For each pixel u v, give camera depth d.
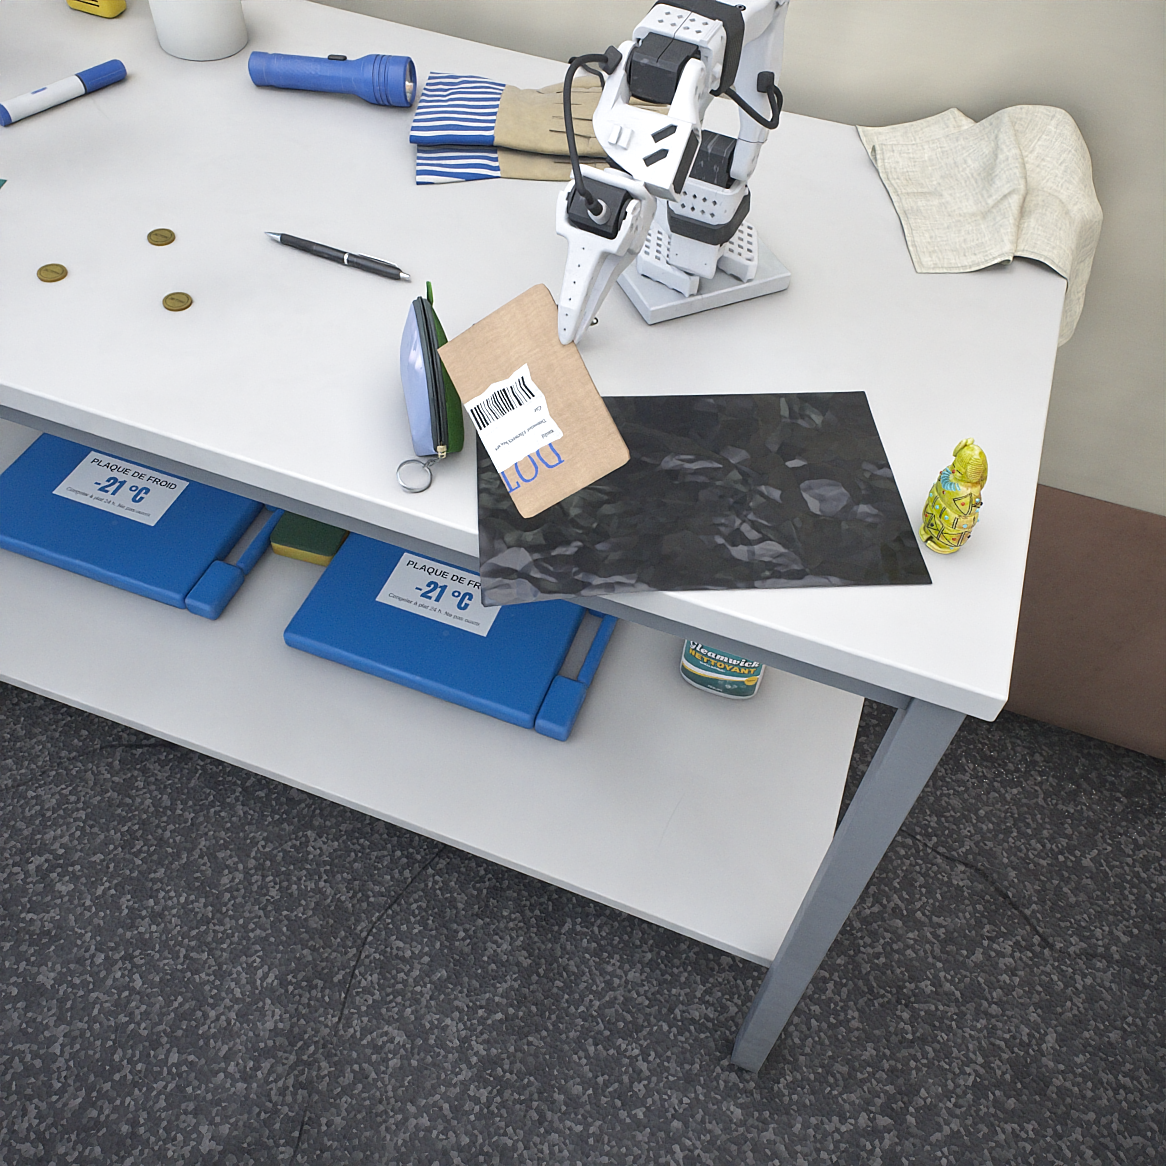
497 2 1.200
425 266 0.951
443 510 0.772
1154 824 1.609
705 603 0.729
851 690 0.773
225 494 1.562
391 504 0.774
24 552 1.500
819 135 1.110
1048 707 1.683
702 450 0.819
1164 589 1.446
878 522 0.780
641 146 0.649
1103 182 1.114
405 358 0.781
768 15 0.711
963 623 0.727
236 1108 1.323
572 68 0.607
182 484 1.570
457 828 1.284
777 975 1.133
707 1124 1.331
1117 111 1.065
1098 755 1.677
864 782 0.868
